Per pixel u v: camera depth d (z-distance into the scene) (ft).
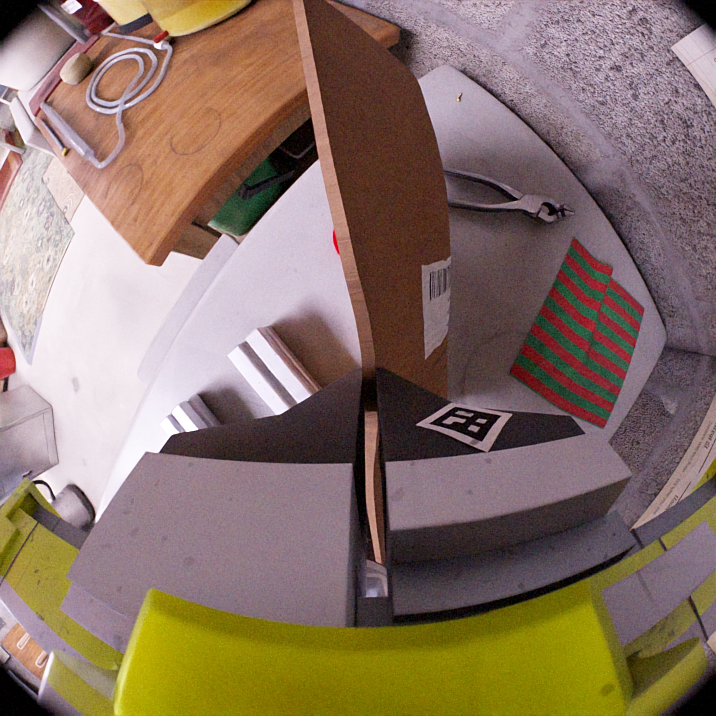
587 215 0.883
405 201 0.369
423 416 0.179
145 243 0.821
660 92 0.284
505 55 0.632
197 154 0.778
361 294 0.258
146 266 3.459
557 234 0.895
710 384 0.747
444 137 0.832
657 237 0.775
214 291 0.893
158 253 0.857
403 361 0.429
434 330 0.530
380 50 0.269
